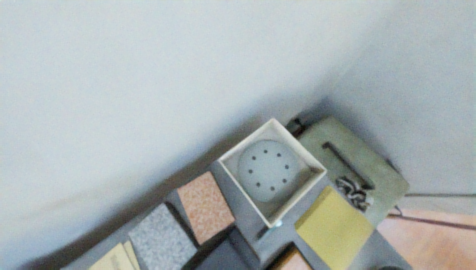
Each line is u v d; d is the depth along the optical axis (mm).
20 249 225
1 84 92
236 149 290
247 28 173
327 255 246
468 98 476
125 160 218
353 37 421
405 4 471
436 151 624
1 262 221
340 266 239
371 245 261
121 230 267
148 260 231
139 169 260
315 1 210
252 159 307
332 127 711
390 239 942
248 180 291
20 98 102
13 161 128
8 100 99
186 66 162
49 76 102
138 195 339
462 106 496
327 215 274
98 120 147
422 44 489
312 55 342
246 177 293
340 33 345
